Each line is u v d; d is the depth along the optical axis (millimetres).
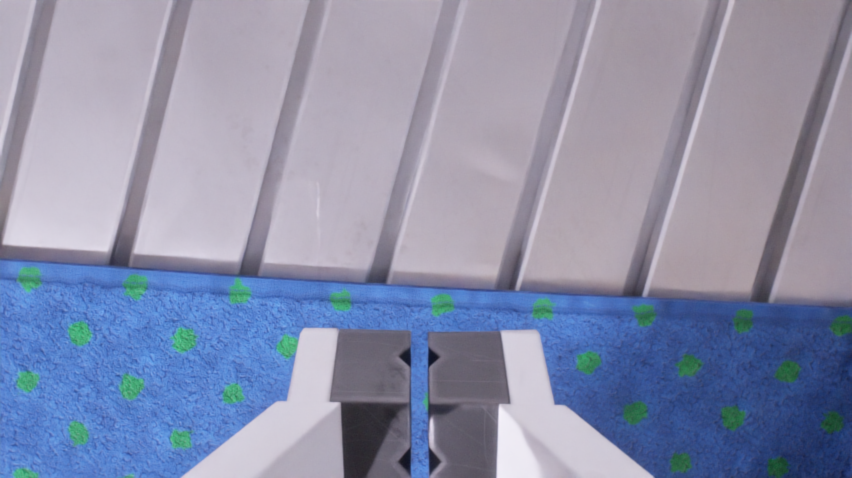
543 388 110
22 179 392
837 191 401
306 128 393
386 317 397
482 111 394
